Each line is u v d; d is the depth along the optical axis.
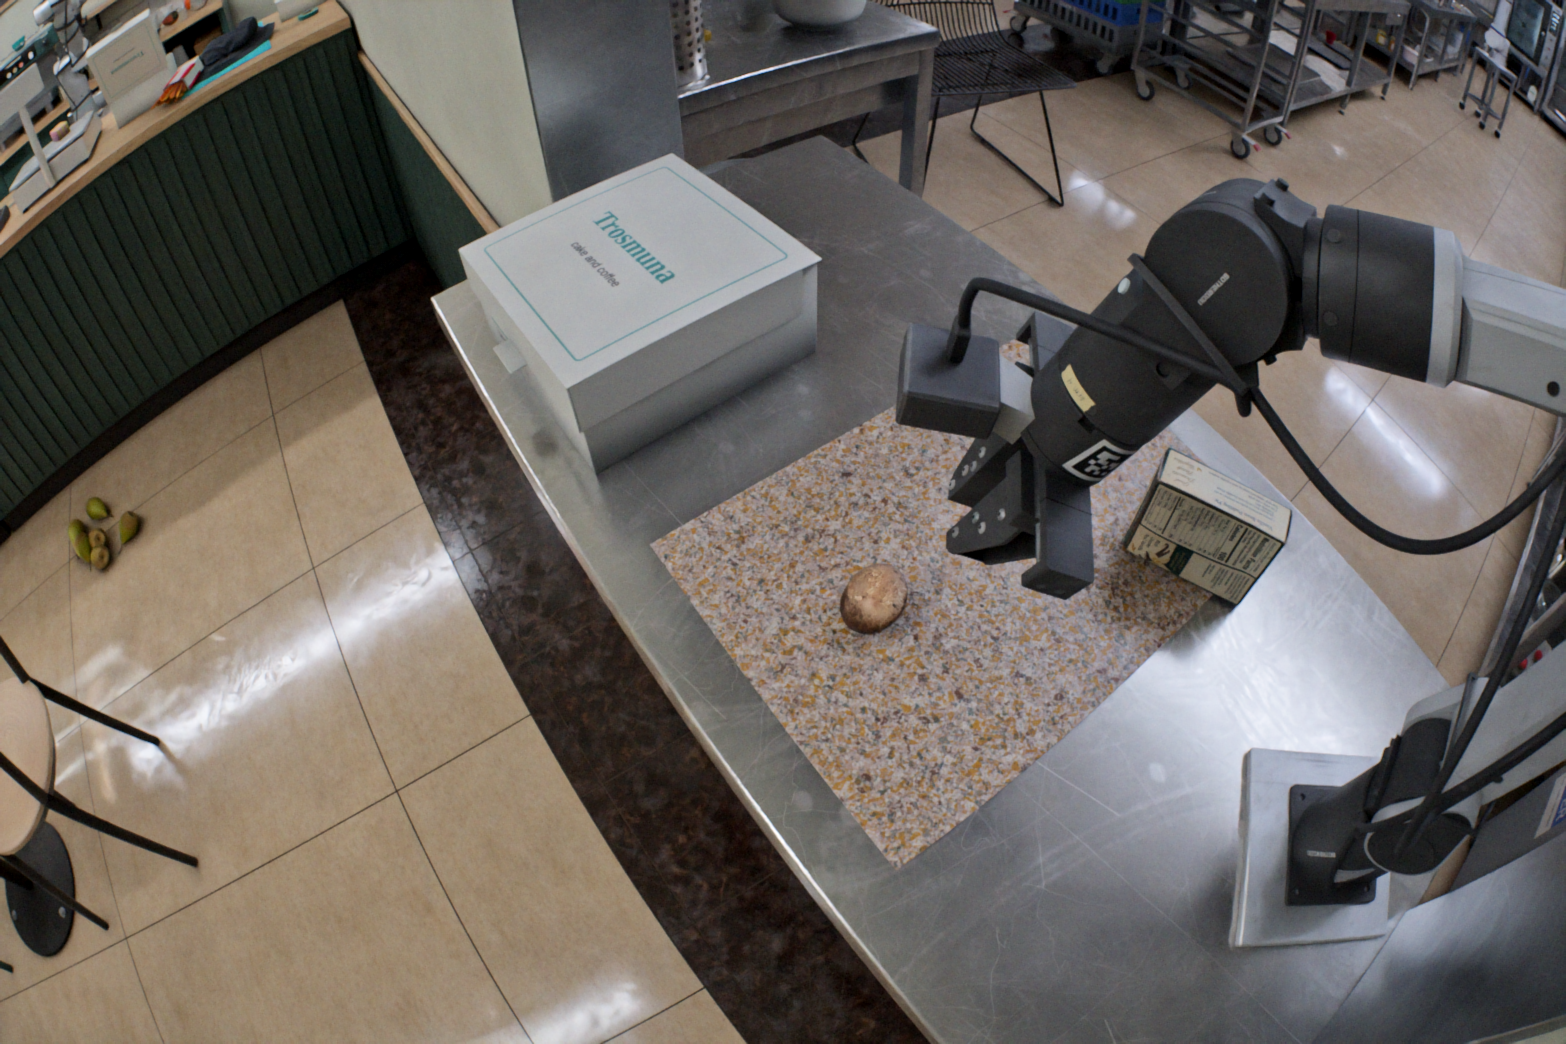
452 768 1.454
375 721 1.508
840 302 0.751
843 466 0.636
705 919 1.288
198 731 1.472
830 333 0.727
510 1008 1.179
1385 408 1.935
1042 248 2.320
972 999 0.406
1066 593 0.343
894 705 0.522
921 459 0.638
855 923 0.441
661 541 0.601
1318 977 0.373
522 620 1.645
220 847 1.315
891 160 2.621
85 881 1.201
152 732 1.460
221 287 1.968
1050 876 0.448
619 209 0.684
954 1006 0.405
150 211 1.634
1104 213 2.448
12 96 1.071
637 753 1.475
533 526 1.781
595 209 0.687
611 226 0.669
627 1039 1.154
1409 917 0.369
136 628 1.627
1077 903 0.436
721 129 1.232
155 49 1.434
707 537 0.602
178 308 1.899
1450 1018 0.215
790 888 1.319
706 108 1.185
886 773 0.495
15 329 1.467
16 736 0.958
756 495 0.623
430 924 1.265
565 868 1.343
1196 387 0.286
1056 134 2.771
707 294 0.608
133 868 1.250
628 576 0.587
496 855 1.353
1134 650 0.534
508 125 0.828
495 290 0.626
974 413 0.337
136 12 2.490
